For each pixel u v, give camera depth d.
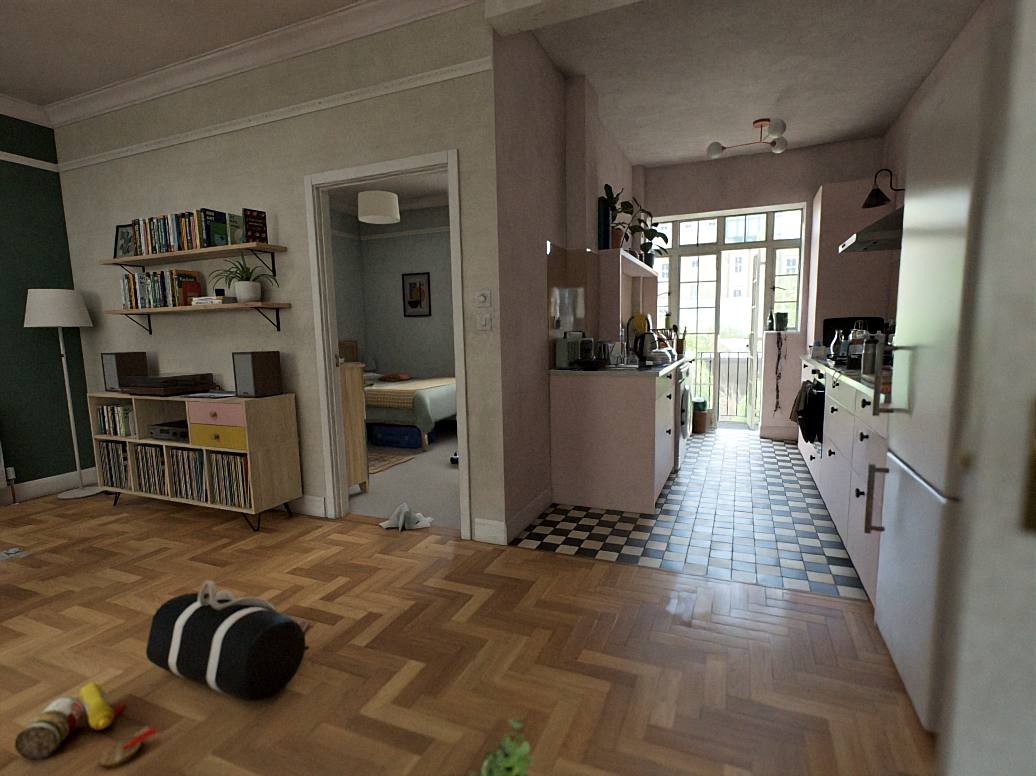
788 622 2.043
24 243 3.779
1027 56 0.518
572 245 3.647
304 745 1.479
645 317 5.033
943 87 1.457
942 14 2.870
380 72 2.777
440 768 1.392
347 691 1.699
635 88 3.677
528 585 2.383
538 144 3.107
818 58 3.316
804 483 3.834
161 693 1.708
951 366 1.336
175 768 1.411
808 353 4.940
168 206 3.540
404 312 6.914
